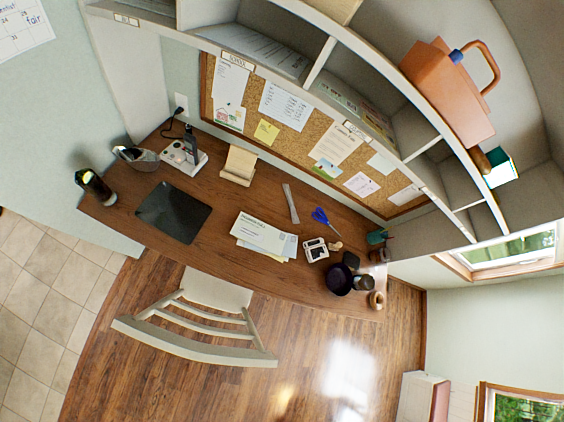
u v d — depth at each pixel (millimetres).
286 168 826
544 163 315
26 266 558
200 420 724
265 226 671
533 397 541
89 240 504
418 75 220
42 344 472
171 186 566
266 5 285
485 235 476
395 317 1759
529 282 989
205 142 707
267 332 1165
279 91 490
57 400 388
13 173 179
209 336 993
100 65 265
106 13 164
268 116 585
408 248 814
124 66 326
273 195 757
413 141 337
